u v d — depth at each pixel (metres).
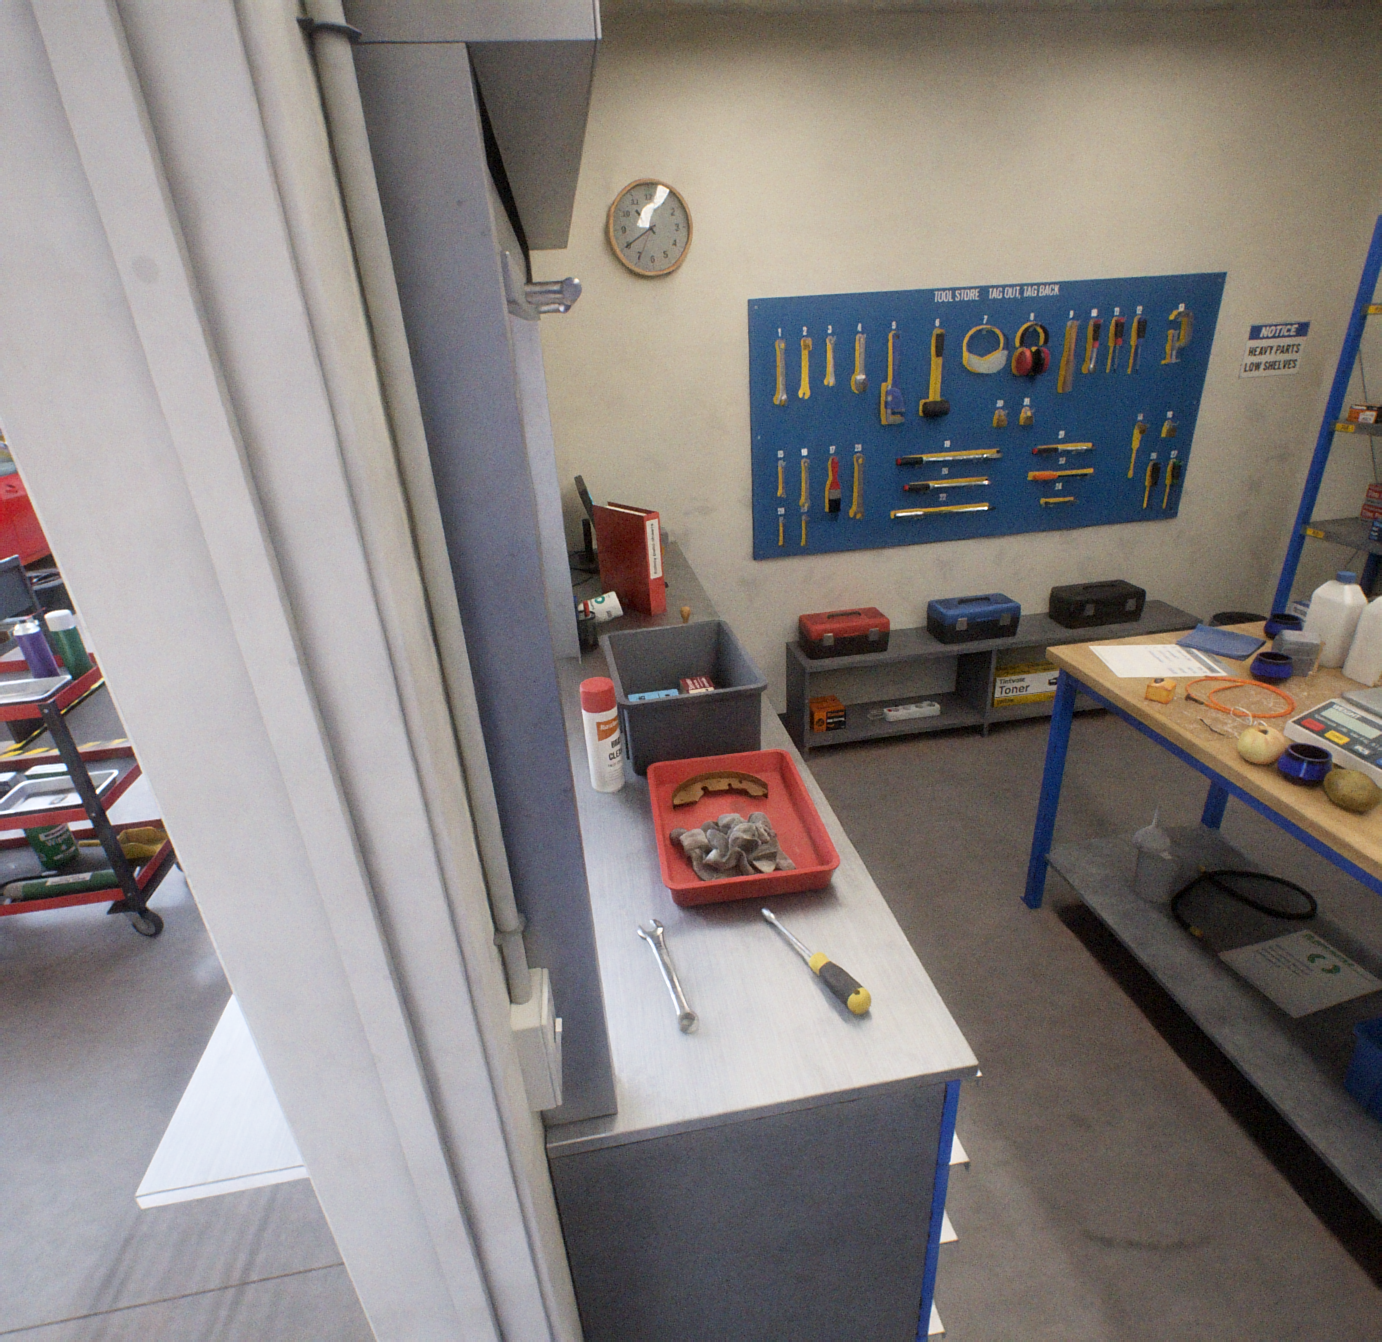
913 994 1.032
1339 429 2.944
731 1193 0.956
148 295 0.356
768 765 1.538
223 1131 0.906
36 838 2.664
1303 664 1.955
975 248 2.985
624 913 1.205
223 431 0.383
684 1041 0.984
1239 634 2.182
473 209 0.520
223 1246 1.725
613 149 2.664
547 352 2.886
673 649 1.871
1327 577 3.530
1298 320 3.314
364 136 0.463
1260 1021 1.851
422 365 0.552
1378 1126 1.606
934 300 3.020
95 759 2.770
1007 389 3.211
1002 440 3.296
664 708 1.513
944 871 2.739
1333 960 2.003
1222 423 3.451
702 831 1.332
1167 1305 1.528
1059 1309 1.531
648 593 2.394
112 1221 1.788
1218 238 3.121
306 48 0.439
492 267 0.535
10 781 2.604
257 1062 0.991
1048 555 3.575
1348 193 3.133
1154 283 3.134
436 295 0.536
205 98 0.340
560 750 0.695
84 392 0.377
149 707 0.445
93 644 0.431
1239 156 3.007
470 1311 0.702
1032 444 3.326
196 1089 0.960
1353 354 2.878
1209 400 3.396
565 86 0.584
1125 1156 1.797
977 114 2.802
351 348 0.409
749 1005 1.030
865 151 2.791
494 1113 0.622
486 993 0.583
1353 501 3.371
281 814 0.485
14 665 2.595
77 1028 2.310
